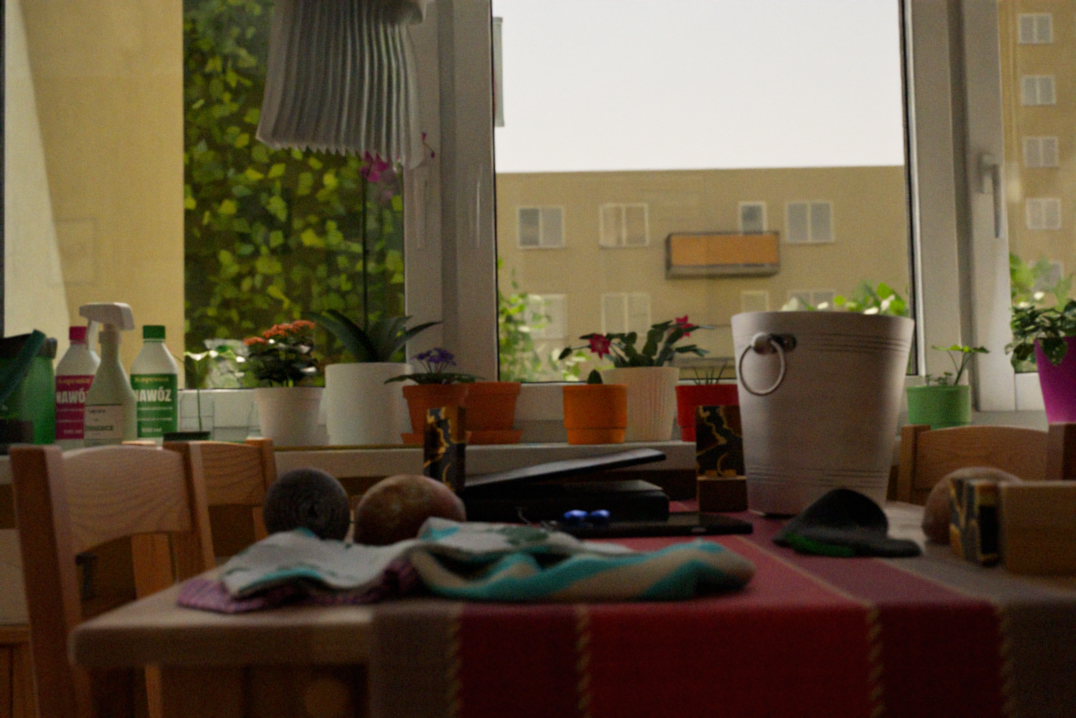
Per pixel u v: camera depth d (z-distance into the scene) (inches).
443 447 53.02
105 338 70.43
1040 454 56.97
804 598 28.70
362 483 78.55
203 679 28.28
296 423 71.15
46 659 36.08
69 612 36.48
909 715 26.52
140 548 54.05
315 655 26.95
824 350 50.68
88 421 70.27
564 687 26.56
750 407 53.02
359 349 79.56
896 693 26.56
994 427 60.78
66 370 75.37
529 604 28.65
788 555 38.15
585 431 71.19
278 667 28.59
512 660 26.58
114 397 69.64
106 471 41.82
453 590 29.41
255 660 27.00
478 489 54.28
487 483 54.29
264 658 26.97
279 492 40.22
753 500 53.26
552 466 60.22
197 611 29.02
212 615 28.32
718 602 28.08
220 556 78.18
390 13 66.31
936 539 41.37
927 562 35.22
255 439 65.73
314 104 66.50
